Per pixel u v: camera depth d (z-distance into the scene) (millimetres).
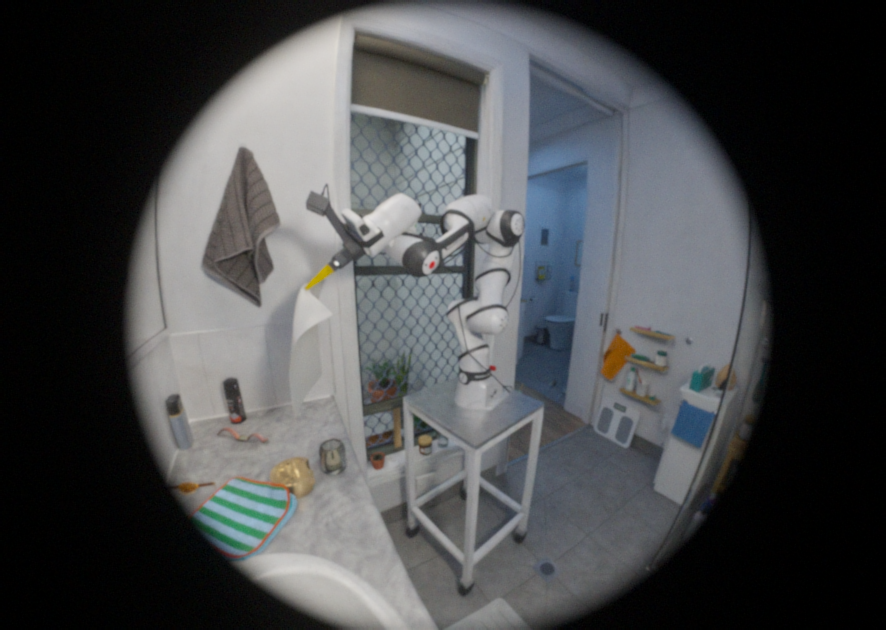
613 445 1934
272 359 939
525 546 1214
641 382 1805
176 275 753
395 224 685
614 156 1770
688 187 1456
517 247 1395
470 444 840
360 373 1222
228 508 520
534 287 4284
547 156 2324
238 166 750
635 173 1720
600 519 1334
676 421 1327
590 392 2149
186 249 755
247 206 762
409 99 1046
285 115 810
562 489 1558
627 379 1868
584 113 1922
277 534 490
